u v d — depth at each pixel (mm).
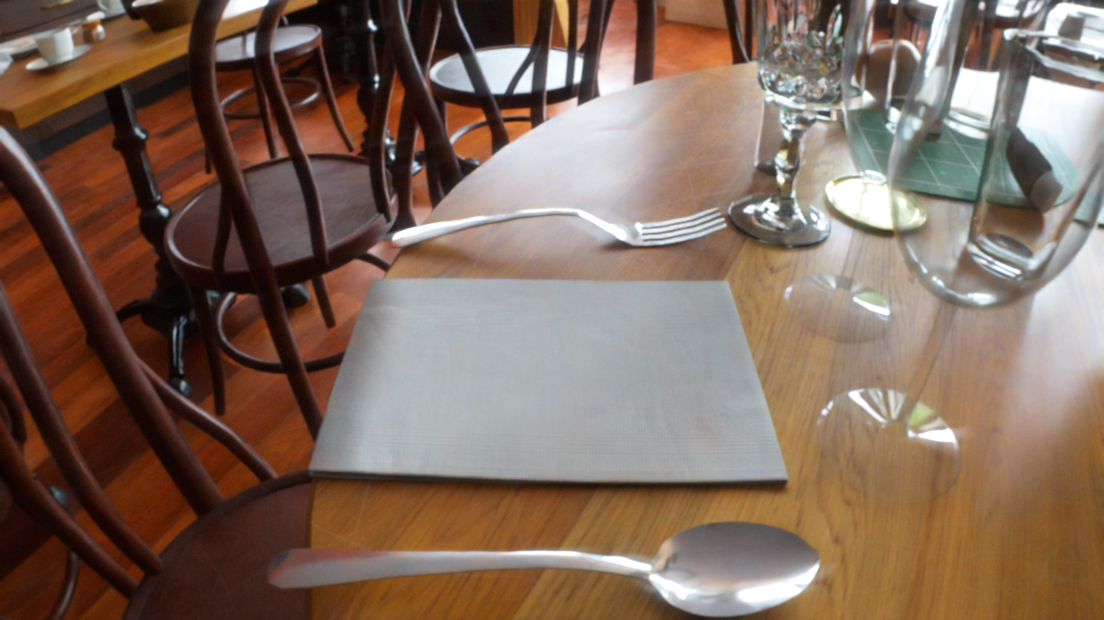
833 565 234
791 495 262
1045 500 246
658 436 286
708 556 238
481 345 335
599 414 297
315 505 263
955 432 283
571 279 385
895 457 274
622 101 608
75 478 448
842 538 244
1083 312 351
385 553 233
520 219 439
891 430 287
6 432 595
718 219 436
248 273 922
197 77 640
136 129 1232
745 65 705
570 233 424
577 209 448
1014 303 360
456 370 321
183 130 2646
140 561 514
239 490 1166
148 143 2566
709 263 395
